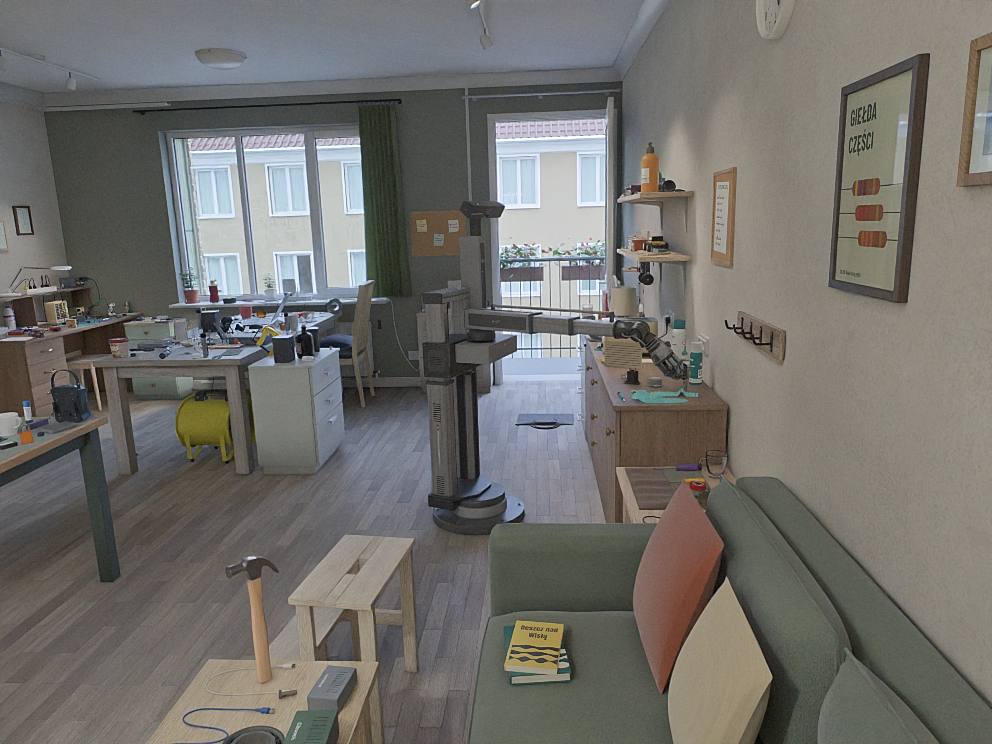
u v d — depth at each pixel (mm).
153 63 5264
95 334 6704
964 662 1212
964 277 1195
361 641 1999
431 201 6289
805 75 1891
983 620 1158
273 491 4107
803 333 1934
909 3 1358
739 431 2579
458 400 3694
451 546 3340
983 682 1160
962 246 1199
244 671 1765
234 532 3568
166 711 2253
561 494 3931
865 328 1563
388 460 4586
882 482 1496
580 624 1895
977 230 1158
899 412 1420
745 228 2465
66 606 2908
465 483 3711
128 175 6420
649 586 1708
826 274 1772
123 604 2910
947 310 1247
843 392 1683
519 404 5882
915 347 1355
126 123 6322
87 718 2232
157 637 2665
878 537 1517
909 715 1003
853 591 1411
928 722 1053
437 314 3359
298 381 4235
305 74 5804
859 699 1037
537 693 1620
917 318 1346
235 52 4950
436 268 6413
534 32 4723
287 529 3584
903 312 1398
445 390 3423
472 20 4397
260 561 1670
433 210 6305
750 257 2411
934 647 1305
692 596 1560
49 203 6406
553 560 2024
